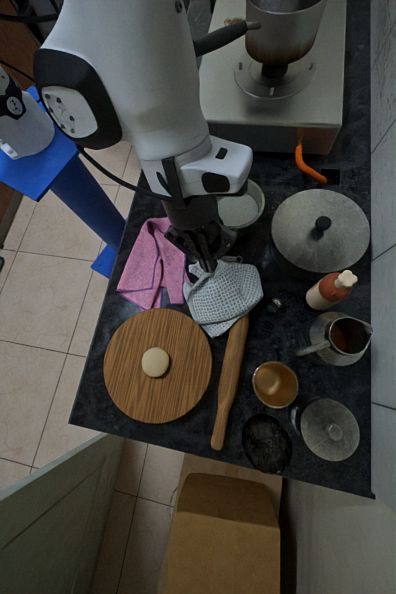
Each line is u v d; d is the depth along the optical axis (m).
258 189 0.536
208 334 0.523
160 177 0.258
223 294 0.454
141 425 0.487
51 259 1.605
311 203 0.510
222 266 0.488
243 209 0.565
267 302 0.528
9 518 0.572
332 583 0.511
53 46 0.211
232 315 0.470
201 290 0.476
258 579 0.573
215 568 0.587
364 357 0.478
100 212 0.999
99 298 1.490
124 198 1.677
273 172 0.618
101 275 1.533
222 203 0.576
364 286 0.515
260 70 0.582
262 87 0.566
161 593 0.772
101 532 1.110
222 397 0.454
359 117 0.636
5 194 1.622
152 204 0.631
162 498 1.167
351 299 0.511
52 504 0.739
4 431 1.333
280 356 0.495
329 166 0.605
